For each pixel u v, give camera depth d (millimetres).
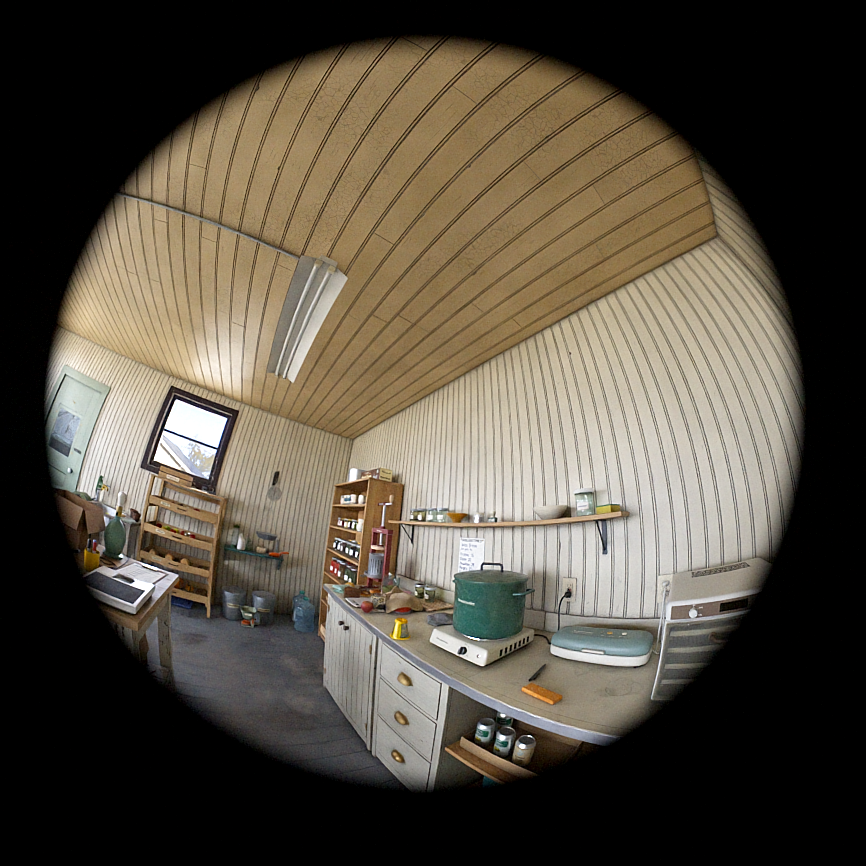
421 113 537
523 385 1557
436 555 1663
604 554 841
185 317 1493
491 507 1450
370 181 807
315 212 926
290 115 485
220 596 1993
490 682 502
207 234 918
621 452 945
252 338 1784
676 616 287
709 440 624
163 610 681
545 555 1068
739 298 534
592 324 1241
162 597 589
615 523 861
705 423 652
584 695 344
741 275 509
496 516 1397
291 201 857
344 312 1546
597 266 1041
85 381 1448
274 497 2521
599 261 1014
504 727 435
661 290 901
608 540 857
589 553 901
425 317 1557
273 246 1065
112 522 647
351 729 754
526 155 643
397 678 705
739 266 511
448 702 530
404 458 2448
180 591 1475
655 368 892
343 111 517
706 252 664
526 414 1470
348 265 1222
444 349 1830
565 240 960
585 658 516
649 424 867
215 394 2731
